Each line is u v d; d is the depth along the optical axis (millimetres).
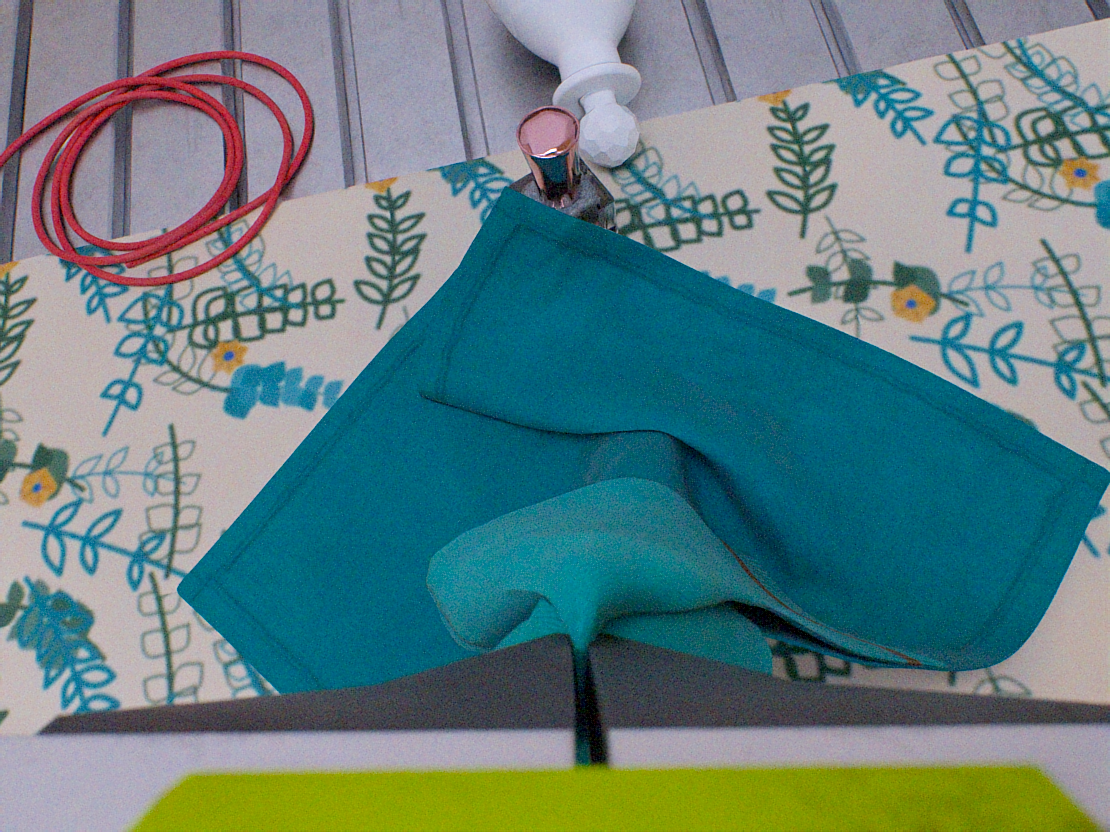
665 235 387
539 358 358
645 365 351
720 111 409
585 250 357
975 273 363
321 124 436
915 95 399
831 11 430
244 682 336
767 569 326
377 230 407
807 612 317
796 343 360
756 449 319
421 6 458
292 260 406
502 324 363
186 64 462
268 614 343
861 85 405
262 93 443
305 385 381
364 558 347
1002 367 347
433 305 386
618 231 391
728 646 150
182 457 375
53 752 57
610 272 365
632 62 427
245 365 388
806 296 368
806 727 64
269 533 356
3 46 483
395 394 373
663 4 439
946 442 337
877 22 419
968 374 347
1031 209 371
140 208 430
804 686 76
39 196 437
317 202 417
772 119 404
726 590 142
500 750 56
